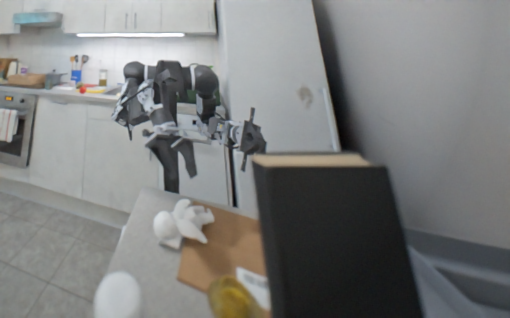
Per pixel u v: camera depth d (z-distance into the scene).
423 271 0.358
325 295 0.244
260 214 0.275
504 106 0.608
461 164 0.718
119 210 1.556
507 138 0.606
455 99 0.724
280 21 1.396
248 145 0.577
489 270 0.375
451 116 0.739
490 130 0.641
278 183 0.269
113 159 1.594
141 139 1.565
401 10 0.897
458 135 0.722
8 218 1.593
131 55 2.323
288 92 1.293
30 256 1.306
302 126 1.234
